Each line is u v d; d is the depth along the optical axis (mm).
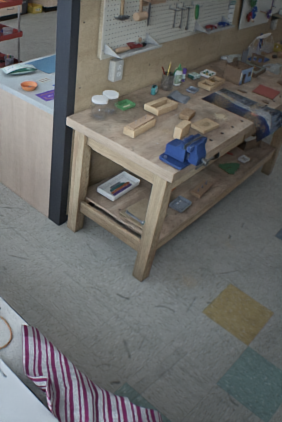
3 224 2771
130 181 2699
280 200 2907
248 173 2836
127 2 2143
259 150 3003
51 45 5611
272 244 2544
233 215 2789
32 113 2530
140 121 2158
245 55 2924
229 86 2676
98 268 2449
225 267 2410
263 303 2172
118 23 2171
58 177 2559
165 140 2098
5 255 2548
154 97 2506
